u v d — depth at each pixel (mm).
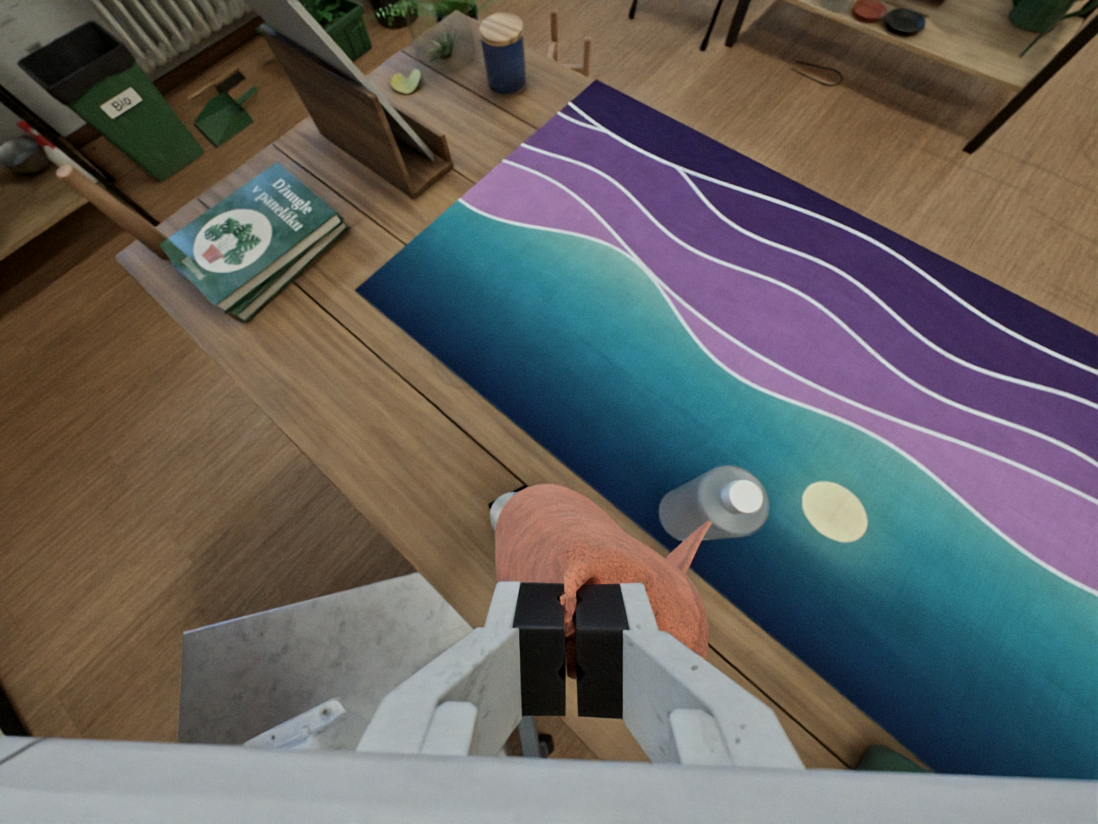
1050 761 423
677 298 627
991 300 603
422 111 794
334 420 586
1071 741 428
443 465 557
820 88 1836
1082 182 1600
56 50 1508
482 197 712
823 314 607
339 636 649
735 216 674
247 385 611
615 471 542
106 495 1347
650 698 67
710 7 2062
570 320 622
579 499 292
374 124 607
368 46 2046
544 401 580
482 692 66
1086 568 480
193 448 1389
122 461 1384
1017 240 1524
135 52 1745
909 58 1876
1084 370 561
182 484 1348
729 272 639
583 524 140
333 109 663
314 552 1257
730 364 587
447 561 515
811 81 1853
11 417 1458
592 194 703
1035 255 1499
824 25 1978
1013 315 593
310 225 652
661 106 1841
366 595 667
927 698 445
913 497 515
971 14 1599
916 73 1841
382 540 1261
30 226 1475
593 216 687
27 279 1665
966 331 588
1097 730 430
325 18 1918
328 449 572
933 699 445
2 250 1443
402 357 616
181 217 729
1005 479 518
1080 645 455
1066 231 1528
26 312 1610
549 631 74
